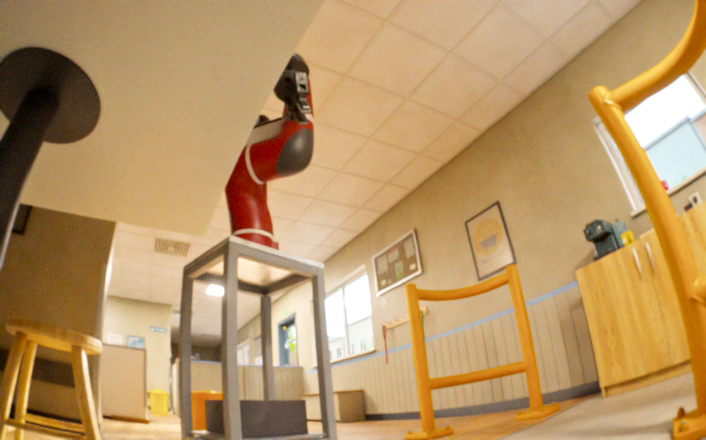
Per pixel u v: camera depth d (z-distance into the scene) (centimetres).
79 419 146.8
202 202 72.6
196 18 36.4
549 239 276.0
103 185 62.7
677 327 138.4
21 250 168.8
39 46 32.2
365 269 539.0
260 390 576.0
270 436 78.8
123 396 298.2
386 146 373.0
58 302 172.1
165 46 39.0
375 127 345.9
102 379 294.1
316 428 361.4
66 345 69.3
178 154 58.4
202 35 38.8
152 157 57.9
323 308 105.0
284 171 110.3
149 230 481.6
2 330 140.5
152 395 533.0
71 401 149.4
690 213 143.0
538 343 263.4
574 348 233.4
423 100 317.3
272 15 38.0
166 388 712.7
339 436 263.2
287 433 82.6
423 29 247.9
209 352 1380.8
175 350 1310.0
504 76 292.3
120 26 34.4
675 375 133.4
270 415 81.8
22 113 34.7
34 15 27.8
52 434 50.1
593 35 242.3
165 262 586.7
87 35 33.8
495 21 239.6
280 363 738.2
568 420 140.0
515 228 309.5
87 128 47.8
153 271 620.4
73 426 68.8
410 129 352.0
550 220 278.0
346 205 470.4
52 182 58.6
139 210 72.5
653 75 79.5
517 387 268.9
